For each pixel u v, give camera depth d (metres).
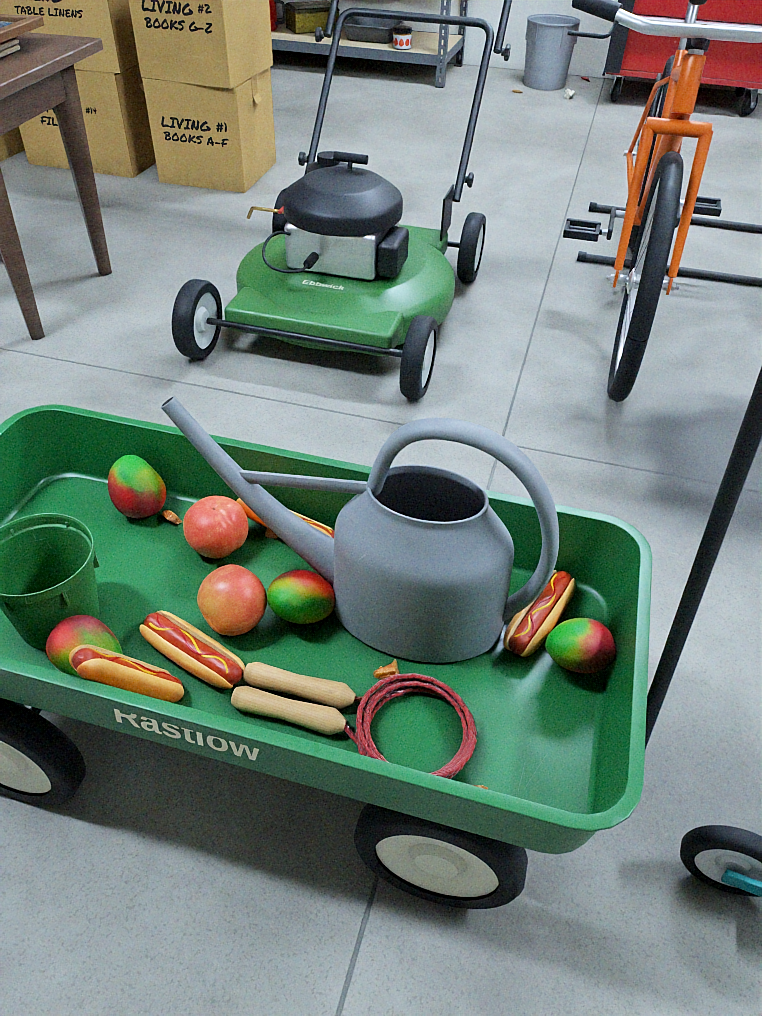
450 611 0.860
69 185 2.630
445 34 3.482
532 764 0.831
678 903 0.956
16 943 0.905
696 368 1.870
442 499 0.935
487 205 2.591
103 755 1.083
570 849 0.752
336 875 0.970
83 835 1.000
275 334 1.762
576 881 0.972
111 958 0.895
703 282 2.210
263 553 1.052
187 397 1.728
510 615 0.914
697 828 0.933
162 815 1.022
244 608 0.899
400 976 0.889
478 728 0.862
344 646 0.940
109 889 0.951
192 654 0.894
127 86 2.555
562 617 0.982
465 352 1.898
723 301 2.127
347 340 1.728
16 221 2.402
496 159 2.926
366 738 0.824
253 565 1.035
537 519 0.987
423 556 0.823
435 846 0.867
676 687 1.190
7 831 1.001
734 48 3.216
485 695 0.894
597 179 2.796
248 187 2.641
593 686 0.906
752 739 1.127
